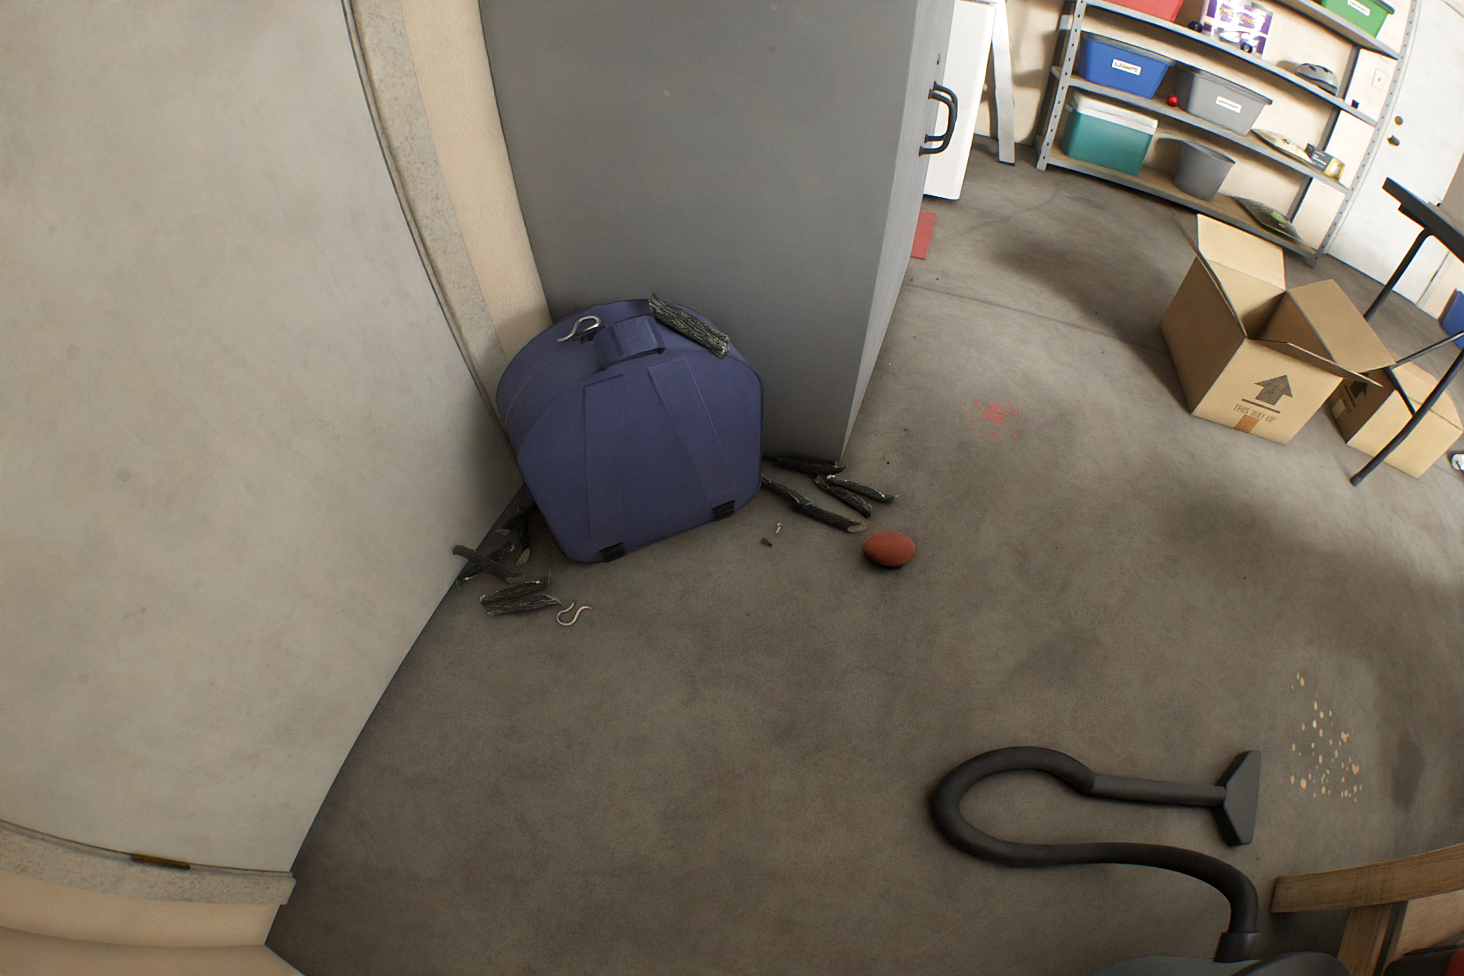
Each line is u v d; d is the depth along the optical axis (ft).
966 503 3.158
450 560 2.702
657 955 1.693
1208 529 3.014
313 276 1.489
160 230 0.905
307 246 1.417
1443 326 5.767
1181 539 2.973
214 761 1.368
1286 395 3.164
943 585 2.829
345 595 2.032
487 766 2.208
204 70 0.759
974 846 1.904
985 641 2.624
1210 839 1.827
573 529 2.573
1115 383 3.869
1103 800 2.058
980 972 1.584
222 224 1.090
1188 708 2.303
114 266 0.813
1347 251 6.386
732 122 1.770
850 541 3.002
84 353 0.809
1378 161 4.745
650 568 2.895
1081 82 5.647
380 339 1.883
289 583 1.727
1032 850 1.866
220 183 1.018
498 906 1.783
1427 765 1.688
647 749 2.305
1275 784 1.938
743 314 2.527
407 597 2.431
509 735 2.312
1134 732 2.259
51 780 0.660
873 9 1.285
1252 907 1.054
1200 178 6.217
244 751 1.521
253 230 1.200
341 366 1.745
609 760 2.265
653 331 1.827
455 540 2.706
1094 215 6.005
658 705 2.439
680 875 1.939
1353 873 1.117
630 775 2.225
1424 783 1.614
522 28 1.566
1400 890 0.781
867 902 1.852
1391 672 2.199
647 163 2.003
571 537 2.617
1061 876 1.845
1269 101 4.572
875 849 2.008
